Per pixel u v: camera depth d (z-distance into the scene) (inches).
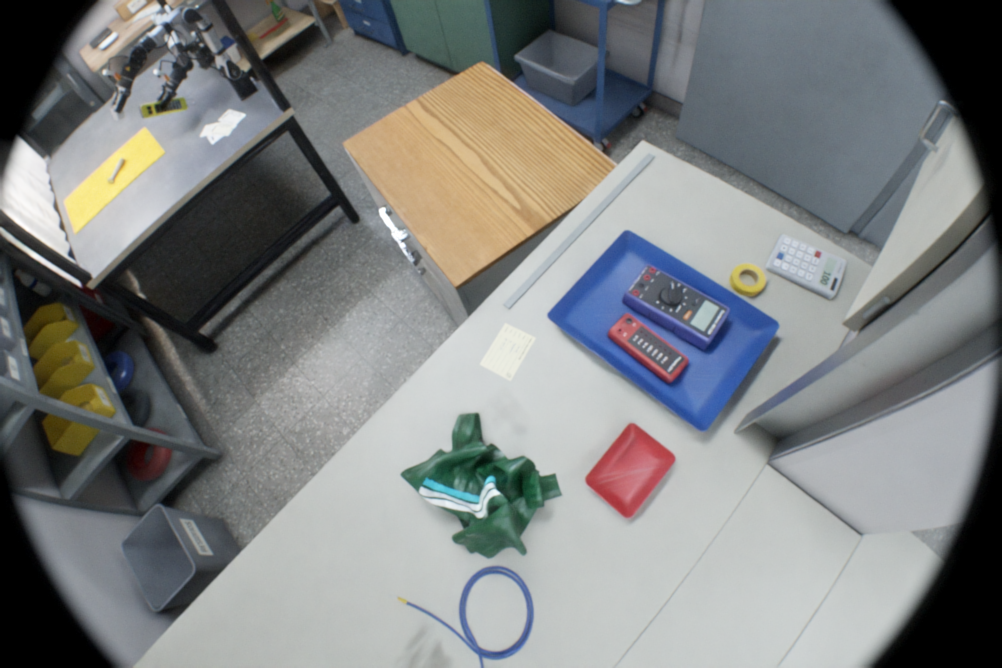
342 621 29.07
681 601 26.57
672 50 81.94
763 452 29.49
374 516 31.86
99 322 84.96
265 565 31.42
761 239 36.33
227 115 70.81
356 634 28.59
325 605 29.67
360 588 29.87
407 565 30.10
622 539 28.75
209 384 83.68
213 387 83.24
